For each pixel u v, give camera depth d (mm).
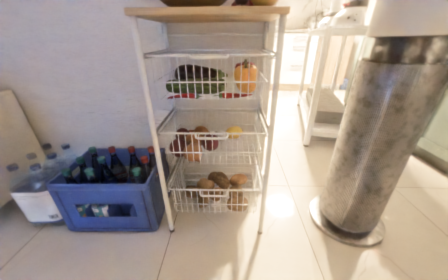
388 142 666
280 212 1022
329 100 1878
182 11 515
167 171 1085
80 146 1103
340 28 1219
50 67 914
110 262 798
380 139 672
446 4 495
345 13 1312
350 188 805
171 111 914
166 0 583
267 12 511
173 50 824
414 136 655
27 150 1026
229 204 850
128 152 1055
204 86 678
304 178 1264
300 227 941
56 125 1048
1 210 1048
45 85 952
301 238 889
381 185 743
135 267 781
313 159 1457
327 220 948
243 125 1022
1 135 914
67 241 883
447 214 1009
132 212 890
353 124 724
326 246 855
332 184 864
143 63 590
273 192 1153
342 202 837
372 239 860
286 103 2659
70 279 746
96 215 892
